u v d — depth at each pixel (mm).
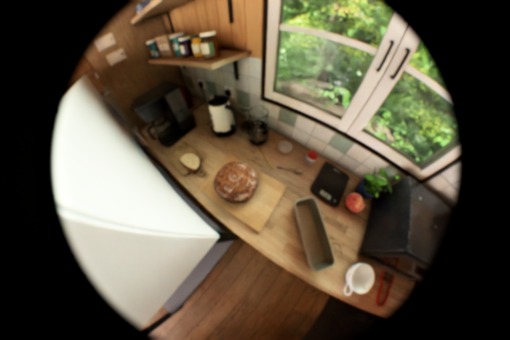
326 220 524
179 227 248
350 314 732
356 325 643
